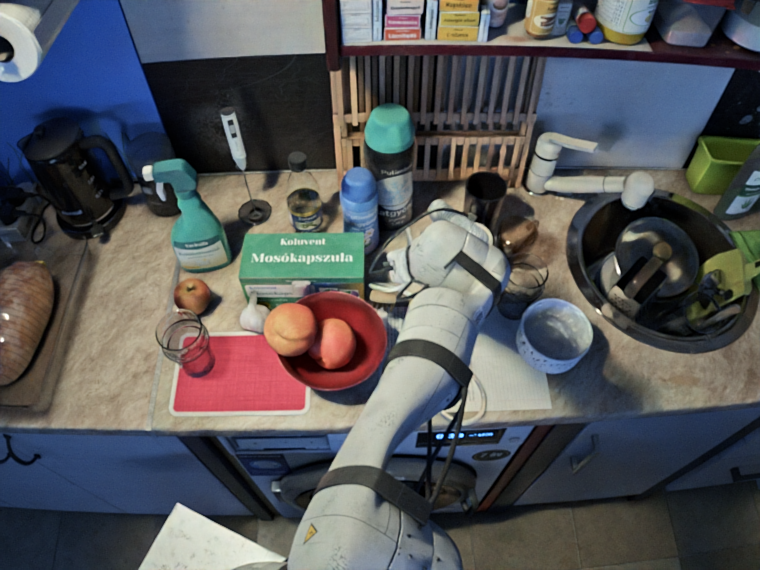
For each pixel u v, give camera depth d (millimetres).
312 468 1169
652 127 1173
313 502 397
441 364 461
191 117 1103
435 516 1714
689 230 1236
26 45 613
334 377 953
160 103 1067
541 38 793
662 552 1646
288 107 1099
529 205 1203
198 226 986
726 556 1630
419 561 356
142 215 1171
